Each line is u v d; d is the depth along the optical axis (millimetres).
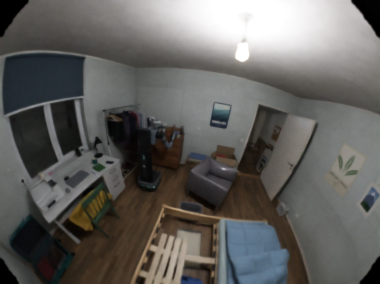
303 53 490
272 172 2442
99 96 1586
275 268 551
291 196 1811
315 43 304
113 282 613
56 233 774
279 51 648
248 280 513
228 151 2776
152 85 2433
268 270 565
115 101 2025
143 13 448
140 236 1299
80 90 1168
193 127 2721
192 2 356
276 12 257
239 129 2540
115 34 678
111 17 411
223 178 2129
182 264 874
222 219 1351
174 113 2650
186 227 1567
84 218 904
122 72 1930
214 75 2137
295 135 1822
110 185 1605
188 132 2797
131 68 2148
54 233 752
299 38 362
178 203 1989
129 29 639
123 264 872
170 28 679
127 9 371
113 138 2121
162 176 2617
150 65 2037
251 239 949
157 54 1370
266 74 1377
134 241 1207
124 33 694
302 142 1594
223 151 2797
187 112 2589
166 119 2748
